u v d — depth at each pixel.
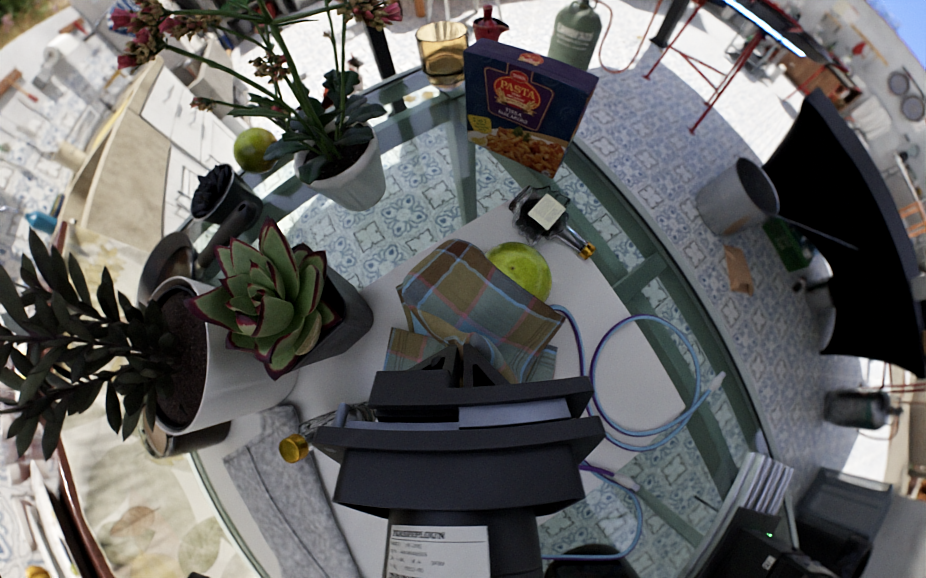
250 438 0.228
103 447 0.107
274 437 0.222
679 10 1.162
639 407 0.232
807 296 0.972
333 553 0.185
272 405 0.219
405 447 0.072
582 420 0.075
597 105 1.319
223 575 0.141
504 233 0.279
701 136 1.281
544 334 0.213
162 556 0.093
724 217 0.981
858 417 0.511
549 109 0.207
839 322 0.713
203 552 0.144
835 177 0.520
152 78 0.460
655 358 0.243
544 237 0.277
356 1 0.066
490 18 0.197
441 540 0.053
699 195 1.118
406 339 0.243
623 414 0.231
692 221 1.123
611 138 1.251
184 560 0.114
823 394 0.829
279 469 0.214
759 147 1.290
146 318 0.112
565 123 0.212
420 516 0.060
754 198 0.955
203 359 0.138
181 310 0.144
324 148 0.202
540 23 1.602
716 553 0.145
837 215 0.582
